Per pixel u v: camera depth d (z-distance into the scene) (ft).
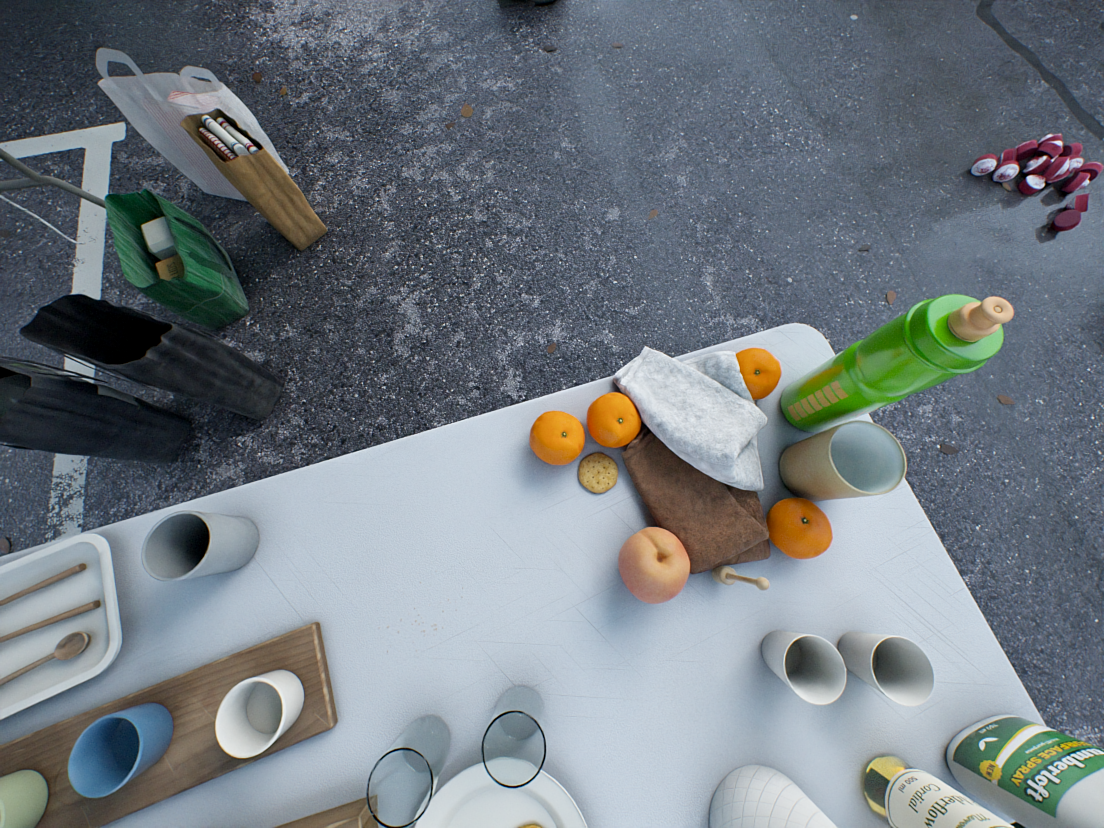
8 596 1.546
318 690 1.430
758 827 1.165
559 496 1.668
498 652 1.505
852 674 1.488
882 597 1.562
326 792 1.385
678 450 1.561
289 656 1.460
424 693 1.468
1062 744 1.245
